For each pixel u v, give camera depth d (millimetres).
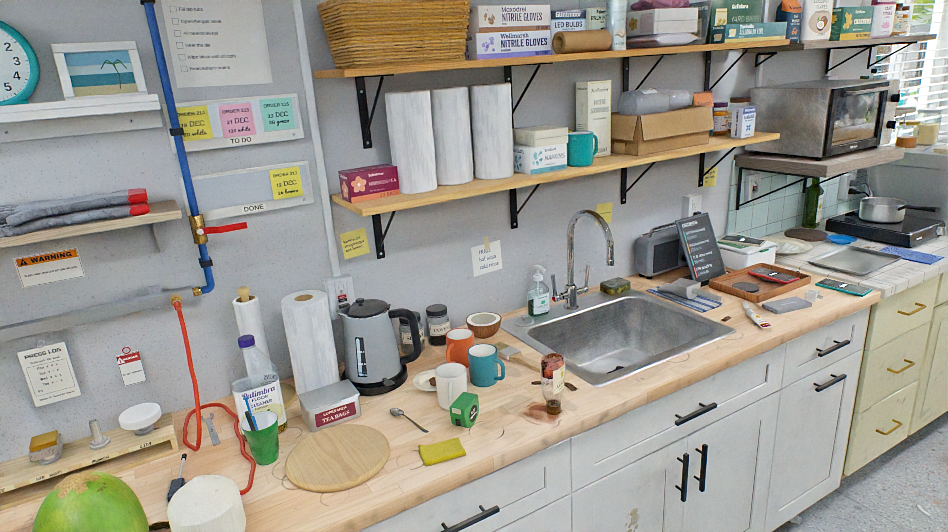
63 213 1223
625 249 2236
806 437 2041
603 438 1489
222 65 1403
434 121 1579
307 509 1172
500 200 1897
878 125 2258
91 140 1312
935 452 2579
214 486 1064
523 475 1378
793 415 1957
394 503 1184
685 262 2285
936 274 2173
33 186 1281
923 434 2700
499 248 1941
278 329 1636
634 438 1563
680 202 2323
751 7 2007
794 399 1919
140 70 1303
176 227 1443
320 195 1595
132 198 1271
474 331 1810
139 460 1342
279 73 1471
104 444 1330
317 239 1627
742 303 1952
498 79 1783
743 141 2052
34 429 1399
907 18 2505
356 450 1313
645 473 1615
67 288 1361
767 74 2390
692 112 1934
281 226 1569
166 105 1353
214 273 1514
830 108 2082
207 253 1460
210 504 1040
